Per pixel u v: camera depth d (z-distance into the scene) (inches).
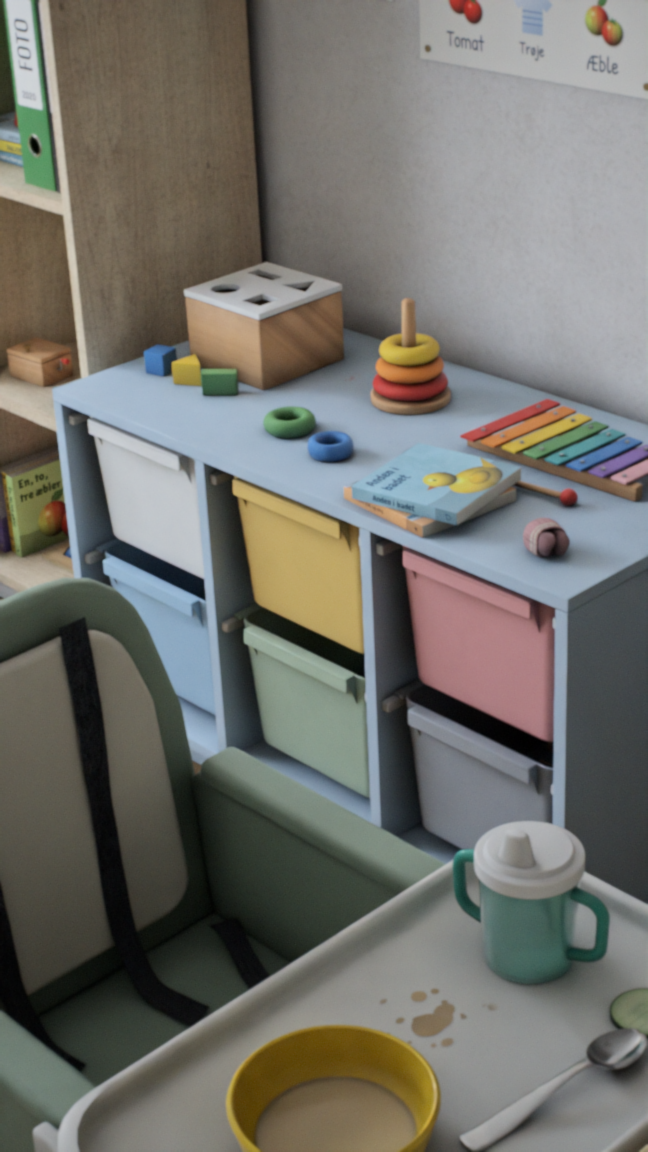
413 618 93.56
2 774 56.29
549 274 101.99
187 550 106.07
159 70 107.87
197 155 111.69
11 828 56.91
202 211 113.27
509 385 105.21
